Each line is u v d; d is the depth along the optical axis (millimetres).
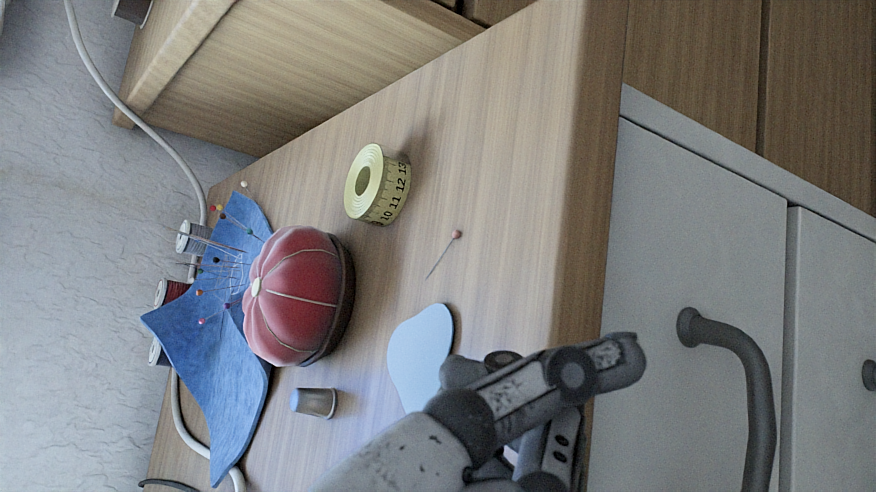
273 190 556
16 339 657
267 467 435
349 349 379
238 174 657
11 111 673
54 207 687
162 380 730
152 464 671
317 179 480
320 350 380
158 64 539
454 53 358
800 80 718
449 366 194
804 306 407
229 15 469
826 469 404
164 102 655
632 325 316
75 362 684
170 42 497
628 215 322
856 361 438
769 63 685
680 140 355
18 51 682
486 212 300
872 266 464
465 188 319
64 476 669
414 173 364
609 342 167
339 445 363
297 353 377
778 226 399
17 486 647
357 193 379
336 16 450
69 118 702
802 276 409
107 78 727
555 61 285
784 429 392
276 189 551
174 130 736
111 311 707
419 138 368
